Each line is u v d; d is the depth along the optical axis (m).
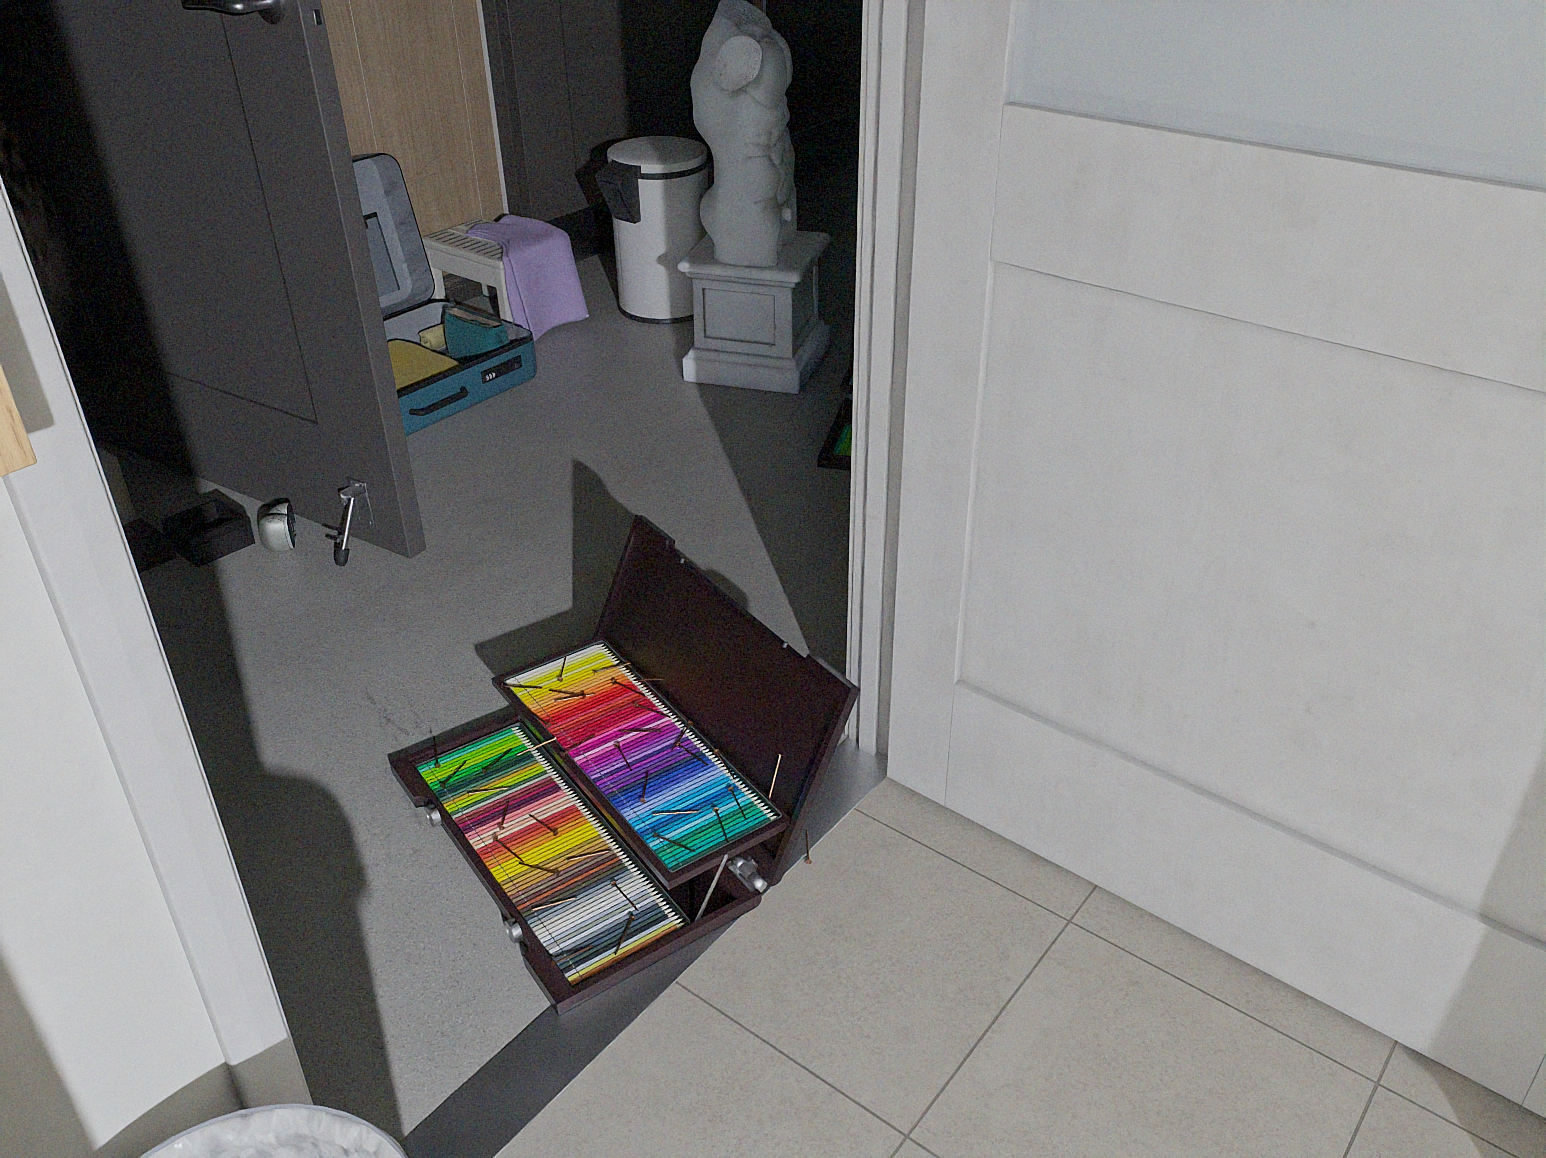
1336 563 1.384
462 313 3.253
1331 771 1.501
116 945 0.973
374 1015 1.643
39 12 2.317
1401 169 1.168
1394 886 1.499
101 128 2.383
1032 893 1.803
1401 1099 1.537
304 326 2.344
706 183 3.408
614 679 2.015
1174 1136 1.497
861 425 1.767
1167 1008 1.643
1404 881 1.500
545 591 2.436
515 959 1.714
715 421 3.023
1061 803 1.778
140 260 2.519
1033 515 1.610
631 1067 1.576
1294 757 1.524
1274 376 1.337
